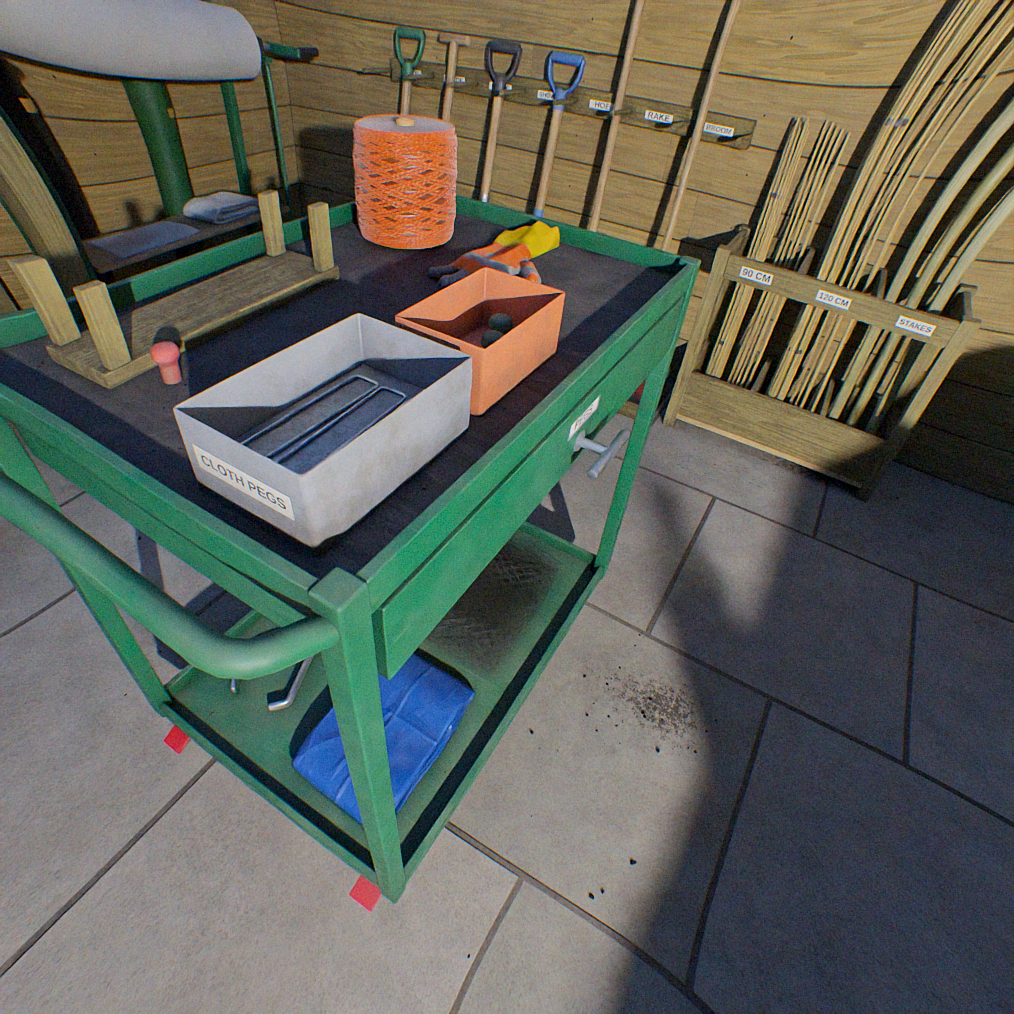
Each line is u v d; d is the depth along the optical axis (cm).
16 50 150.5
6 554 141.7
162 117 198.5
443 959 90.0
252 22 226.0
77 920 92.3
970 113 150.0
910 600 154.5
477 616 120.7
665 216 199.7
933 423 189.4
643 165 194.1
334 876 97.4
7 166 133.6
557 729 120.8
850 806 112.5
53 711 114.0
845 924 98.7
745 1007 90.0
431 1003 86.3
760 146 173.1
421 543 42.6
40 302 55.1
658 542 163.4
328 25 223.3
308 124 253.9
